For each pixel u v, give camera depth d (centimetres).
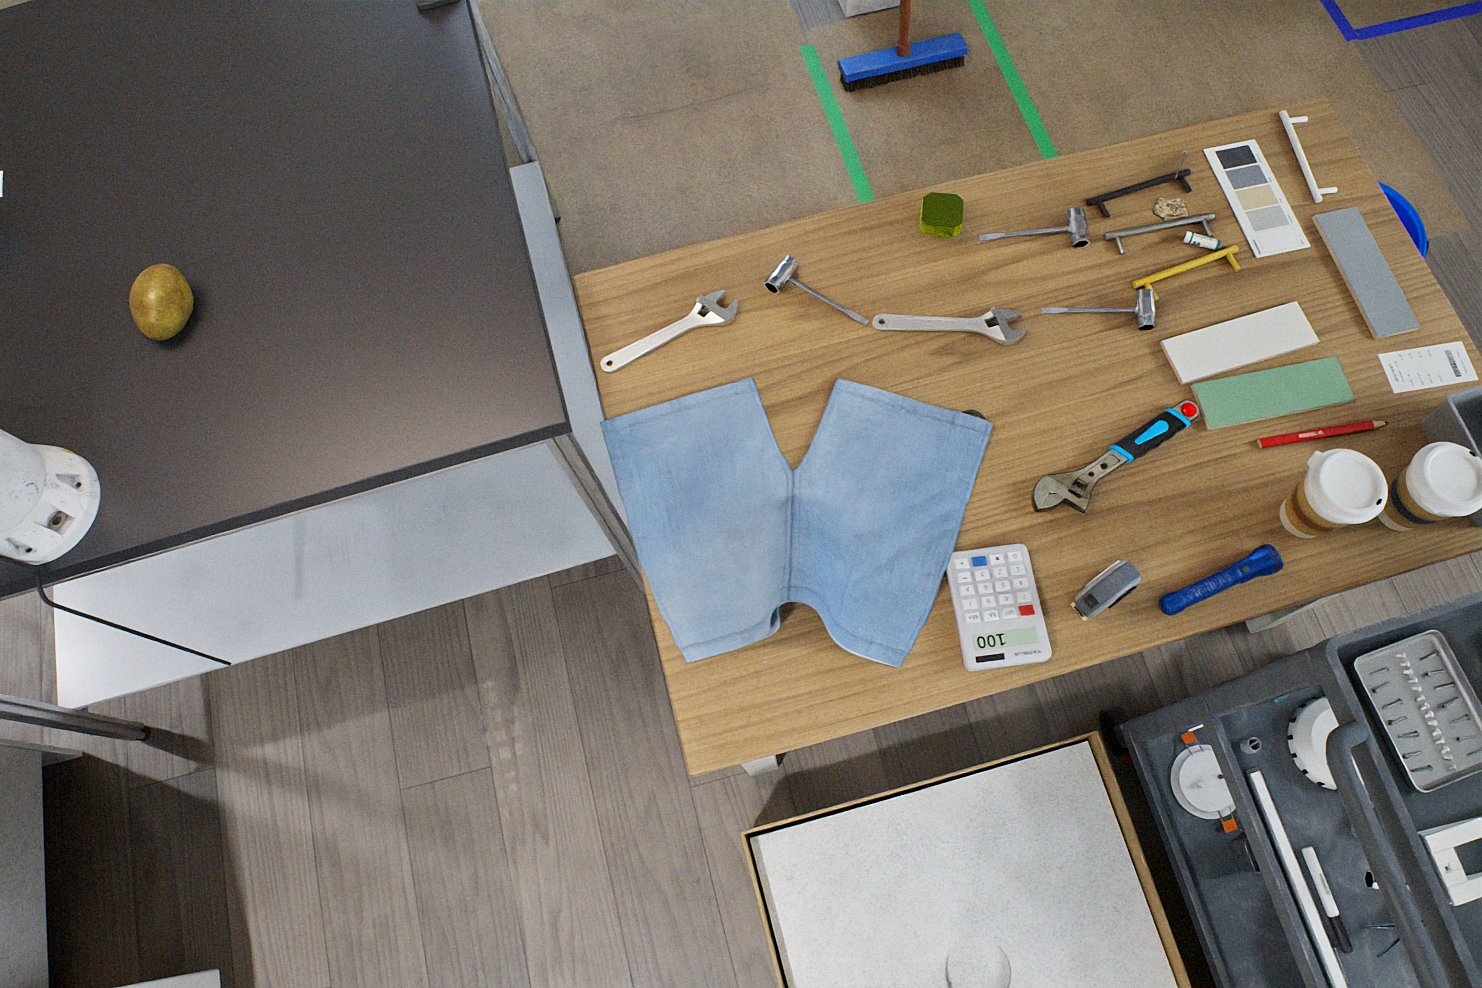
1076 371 128.2
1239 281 131.9
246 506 115.1
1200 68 237.8
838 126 236.0
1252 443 123.6
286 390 120.3
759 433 126.9
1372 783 99.2
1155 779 166.6
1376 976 123.5
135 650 174.9
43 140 136.8
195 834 184.9
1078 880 161.0
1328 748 96.1
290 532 181.5
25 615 202.1
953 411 126.1
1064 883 161.0
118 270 128.0
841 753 185.2
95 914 180.4
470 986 173.6
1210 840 162.7
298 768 188.6
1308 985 123.9
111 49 142.4
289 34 141.3
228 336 123.5
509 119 195.8
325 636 174.4
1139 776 167.7
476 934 176.7
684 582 120.4
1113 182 138.3
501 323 122.2
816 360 130.5
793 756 185.4
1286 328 128.1
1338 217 133.7
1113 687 187.0
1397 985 122.9
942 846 164.0
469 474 183.9
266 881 181.4
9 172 135.1
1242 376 125.9
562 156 236.7
